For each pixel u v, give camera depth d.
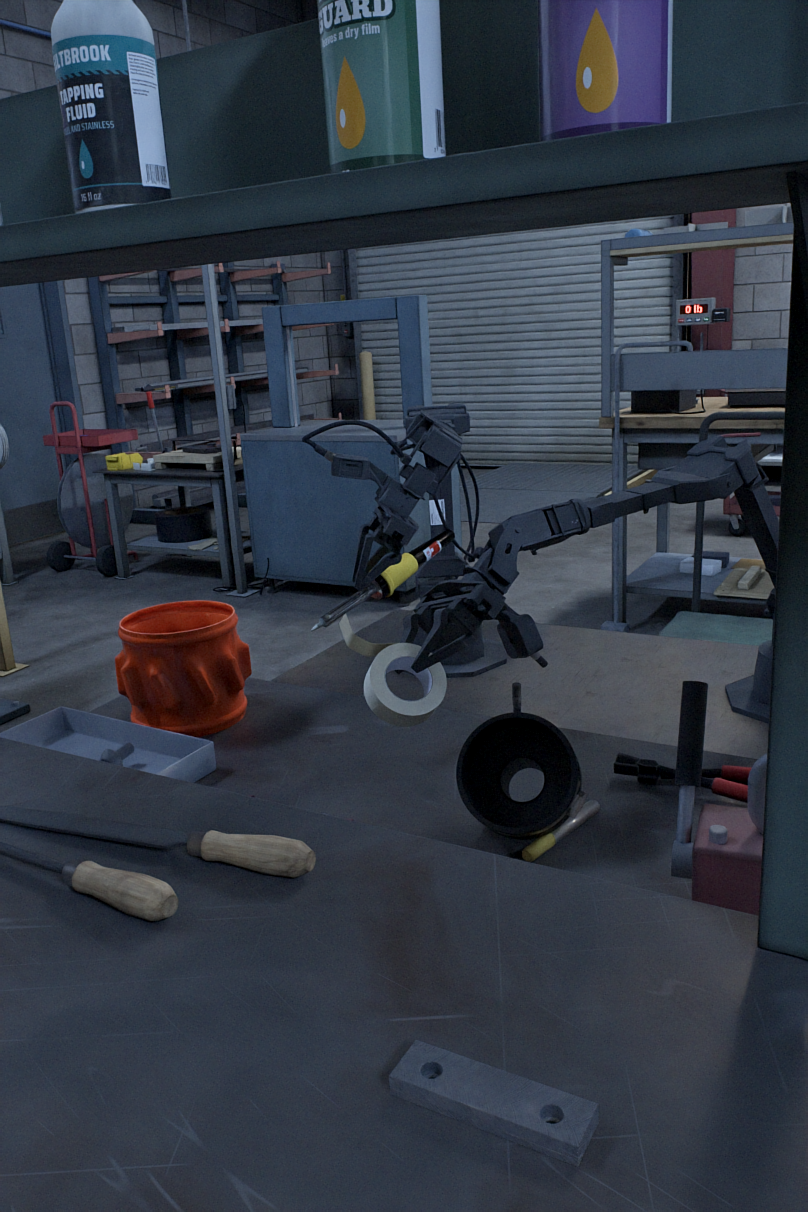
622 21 0.442
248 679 1.604
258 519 4.898
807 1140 0.493
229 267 7.843
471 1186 0.479
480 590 1.070
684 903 0.696
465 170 0.429
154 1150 0.512
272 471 4.772
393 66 0.493
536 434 8.365
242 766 1.285
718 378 3.582
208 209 0.502
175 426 7.624
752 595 3.806
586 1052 0.562
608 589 4.729
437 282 8.488
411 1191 0.479
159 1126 0.527
